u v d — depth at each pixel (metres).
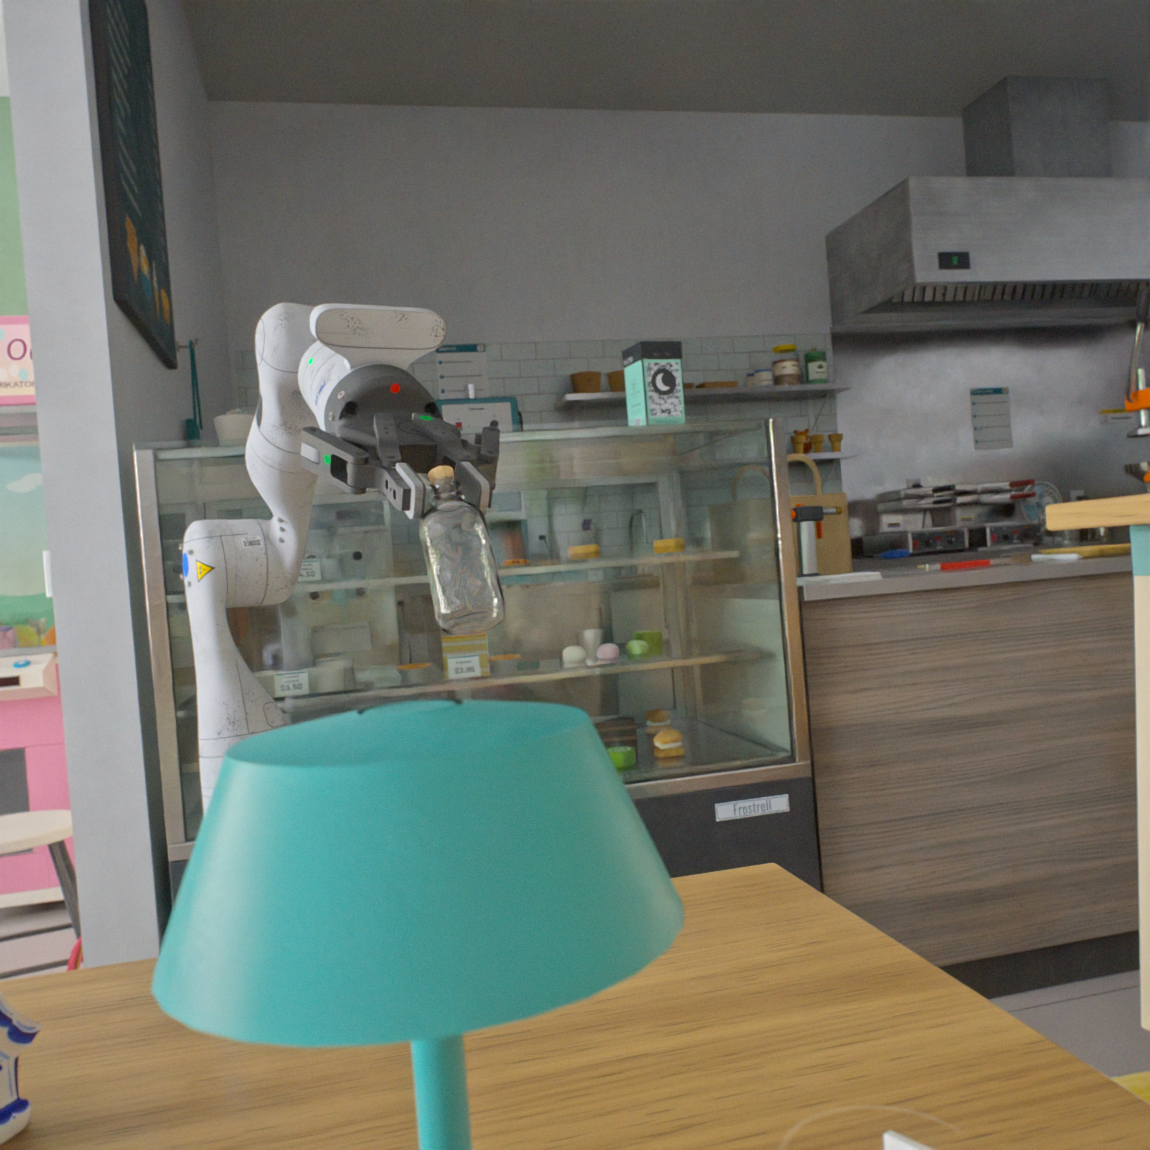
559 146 4.492
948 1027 0.514
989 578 2.134
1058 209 4.218
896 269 4.205
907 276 4.131
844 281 4.623
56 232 1.758
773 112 4.708
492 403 3.941
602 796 0.216
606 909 0.201
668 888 0.227
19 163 1.746
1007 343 4.978
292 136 4.240
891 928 2.100
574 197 4.505
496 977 0.184
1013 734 2.168
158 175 2.400
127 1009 0.619
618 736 2.349
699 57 4.131
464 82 4.184
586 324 4.512
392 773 0.194
